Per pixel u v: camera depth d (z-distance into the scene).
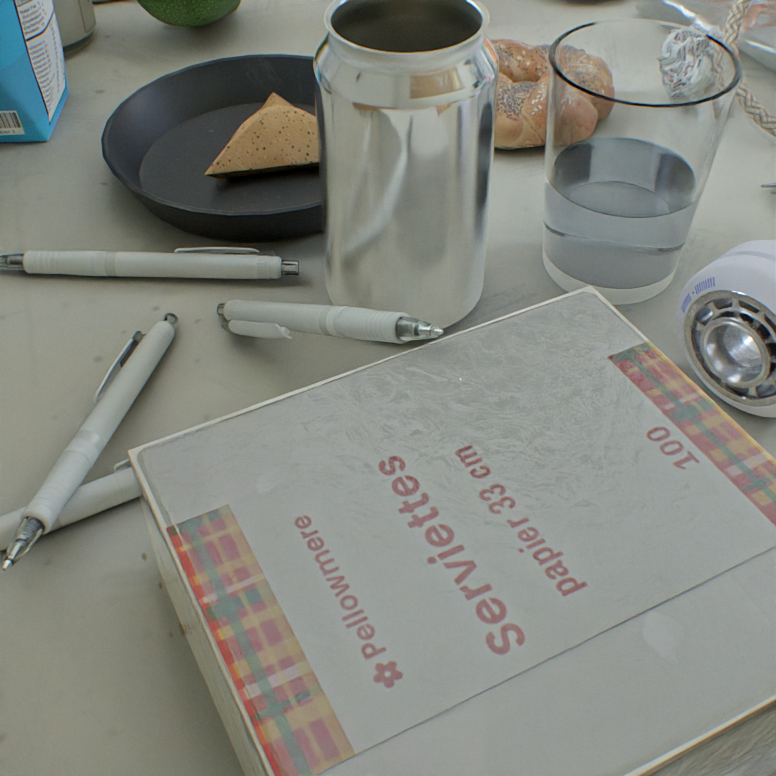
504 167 0.501
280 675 0.236
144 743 0.284
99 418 0.352
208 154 0.504
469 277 0.393
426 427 0.294
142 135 0.504
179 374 0.394
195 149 0.507
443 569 0.258
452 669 0.237
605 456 0.285
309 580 0.255
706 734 0.226
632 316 0.418
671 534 0.265
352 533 0.266
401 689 0.233
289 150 0.480
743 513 0.270
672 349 0.403
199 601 0.251
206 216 0.433
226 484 0.279
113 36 0.610
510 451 0.287
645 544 0.263
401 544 0.263
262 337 0.387
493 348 0.319
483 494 0.275
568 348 0.319
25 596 0.320
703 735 0.226
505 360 0.315
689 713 0.229
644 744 0.224
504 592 0.252
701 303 0.360
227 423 0.296
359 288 0.388
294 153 0.481
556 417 0.296
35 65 0.499
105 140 0.473
